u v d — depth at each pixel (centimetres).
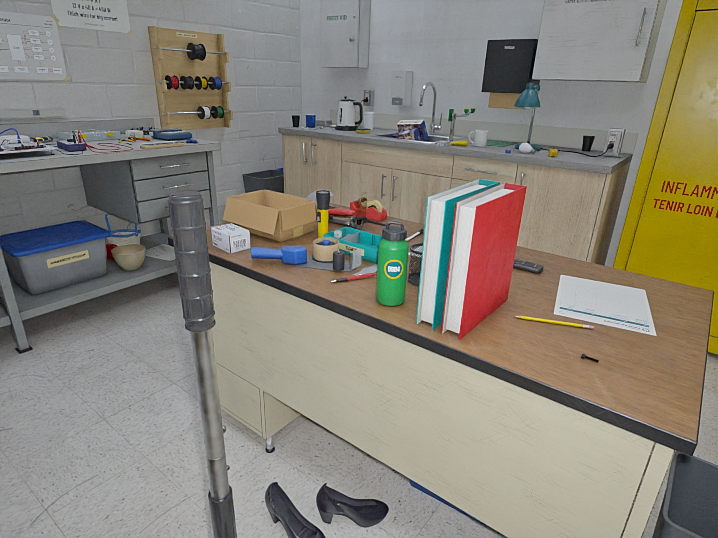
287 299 129.3
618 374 87.9
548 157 245.8
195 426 177.1
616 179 244.1
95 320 250.8
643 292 123.8
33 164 199.8
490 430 98.9
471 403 99.9
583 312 111.7
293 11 381.6
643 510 83.0
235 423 179.2
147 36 294.9
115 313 258.8
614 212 269.7
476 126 320.4
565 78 256.3
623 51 236.5
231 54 346.2
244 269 132.8
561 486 92.0
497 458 99.9
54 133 265.6
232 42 344.2
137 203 246.1
